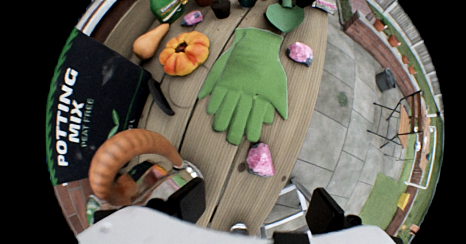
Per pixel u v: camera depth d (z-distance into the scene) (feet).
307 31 0.758
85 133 0.296
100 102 0.370
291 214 3.168
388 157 3.393
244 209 0.758
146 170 0.398
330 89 3.527
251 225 0.755
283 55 0.762
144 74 0.664
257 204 0.756
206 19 0.782
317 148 3.523
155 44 0.691
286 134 0.756
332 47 3.528
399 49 2.499
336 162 3.495
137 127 0.787
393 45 1.759
